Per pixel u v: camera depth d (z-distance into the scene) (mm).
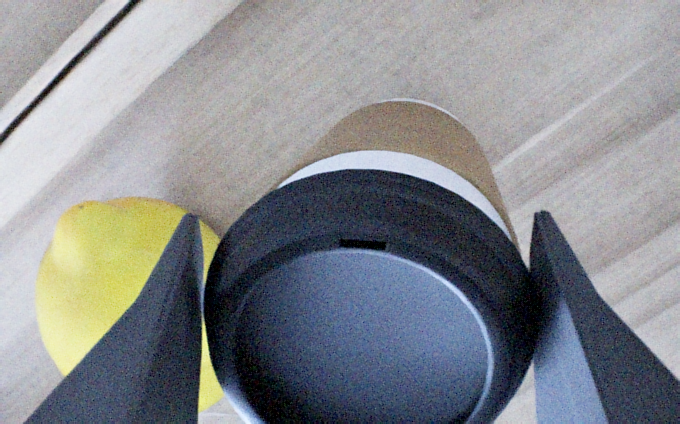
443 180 171
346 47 250
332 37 249
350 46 249
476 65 245
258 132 265
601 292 266
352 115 230
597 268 263
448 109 252
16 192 271
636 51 235
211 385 246
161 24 240
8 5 262
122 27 240
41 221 291
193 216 178
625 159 248
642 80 238
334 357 166
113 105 254
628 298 265
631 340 142
